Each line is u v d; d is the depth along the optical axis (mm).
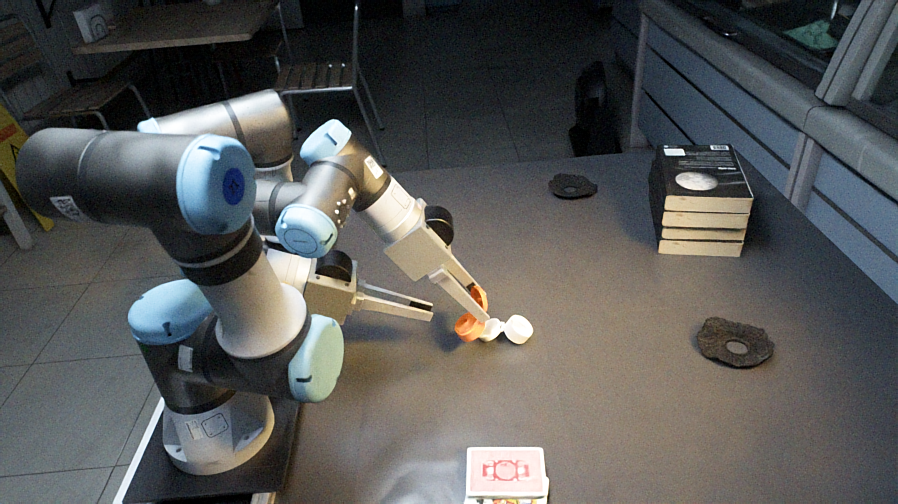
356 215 1258
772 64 1856
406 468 744
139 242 2705
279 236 663
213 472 727
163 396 698
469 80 4132
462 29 5209
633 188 1261
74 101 3005
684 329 906
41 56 3151
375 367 891
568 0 5747
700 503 678
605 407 798
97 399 1932
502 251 1110
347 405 835
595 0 5082
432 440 776
